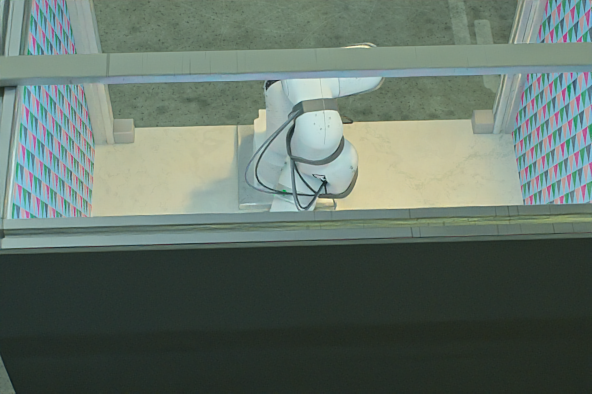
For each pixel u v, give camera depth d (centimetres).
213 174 253.4
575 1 206.6
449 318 153.9
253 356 160.4
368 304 150.1
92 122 250.9
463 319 154.3
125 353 158.4
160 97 353.3
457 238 139.0
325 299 148.7
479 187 252.2
